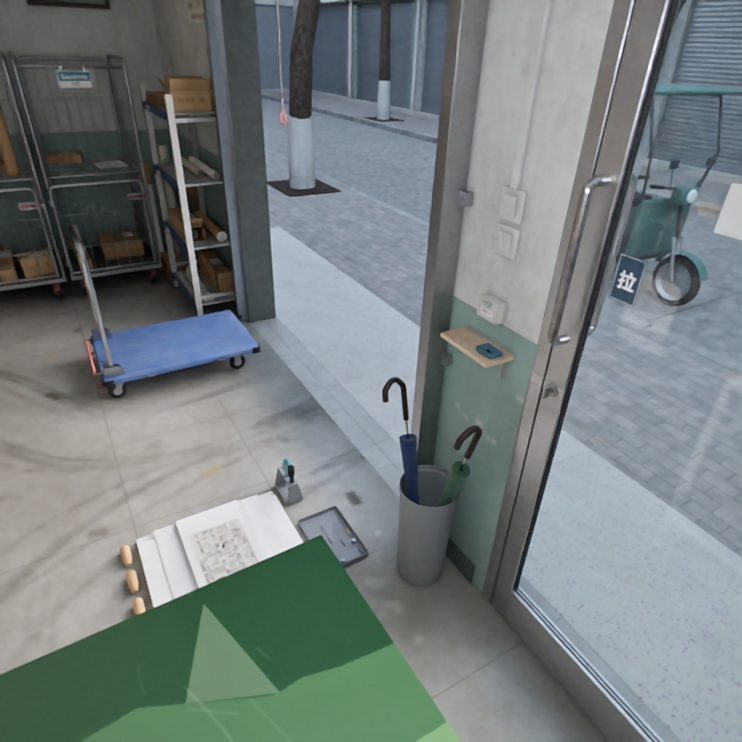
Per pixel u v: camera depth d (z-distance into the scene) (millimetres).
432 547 1969
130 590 2022
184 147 4448
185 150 4444
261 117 3348
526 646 1902
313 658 928
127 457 2681
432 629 1946
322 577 1068
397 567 2171
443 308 1778
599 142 1186
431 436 2069
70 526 2297
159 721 835
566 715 1710
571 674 1720
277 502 2410
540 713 1712
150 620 978
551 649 1780
